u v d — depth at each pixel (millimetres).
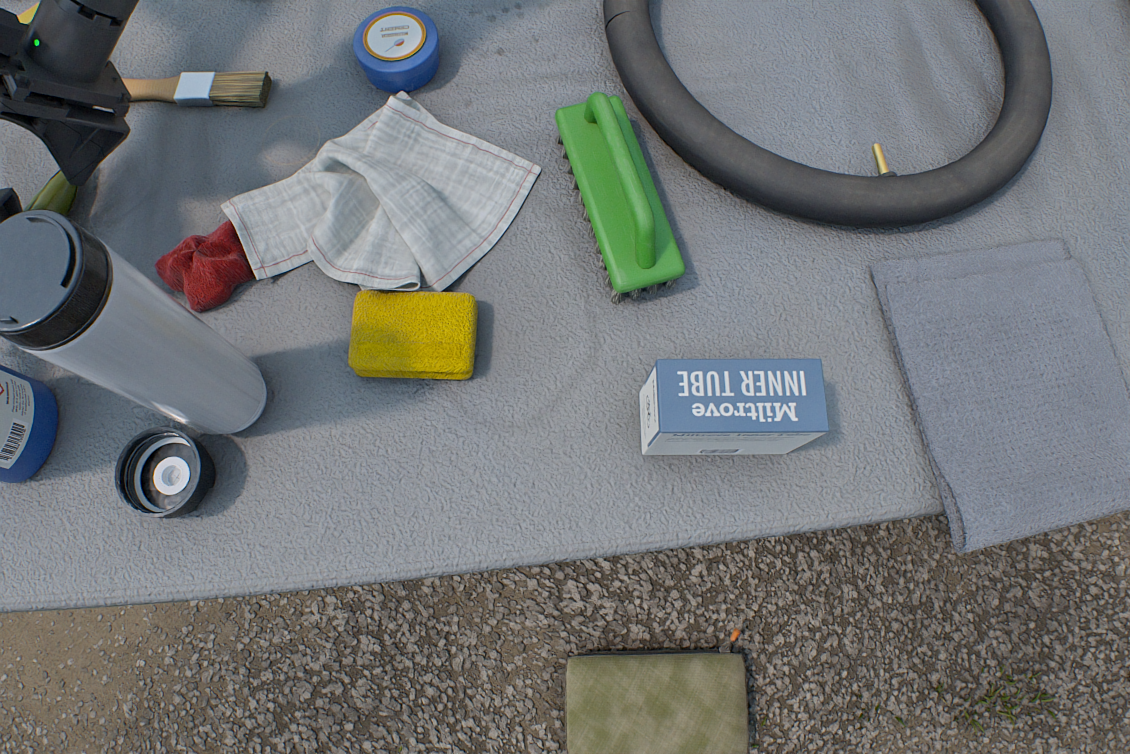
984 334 537
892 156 592
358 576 490
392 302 516
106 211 563
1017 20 596
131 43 613
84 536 490
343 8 624
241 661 1151
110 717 1117
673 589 1200
